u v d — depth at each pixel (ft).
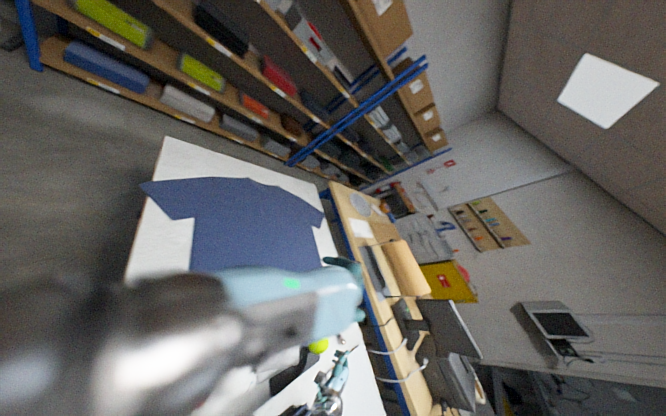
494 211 7.838
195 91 5.457
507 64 6.221
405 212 9.019
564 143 6.310
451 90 7.167
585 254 6.117
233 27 3.711
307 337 0.286
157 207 1.556
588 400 9.578
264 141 6.675
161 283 0.181
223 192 2.088
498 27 5.300
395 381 2.146
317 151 7.315
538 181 7.213
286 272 0.314
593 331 5.702
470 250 8.104
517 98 6.885
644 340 5.155
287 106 6.513
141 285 0.183
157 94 4.644
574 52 4.222
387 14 3.657
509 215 7.537
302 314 0.277
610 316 5.470
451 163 9.384
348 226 3.211
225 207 2.004
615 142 4.757
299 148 8.833
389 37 4.065
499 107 8.300
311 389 1.654
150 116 4.572
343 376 1.402
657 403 8.799
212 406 1.181
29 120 2.994
